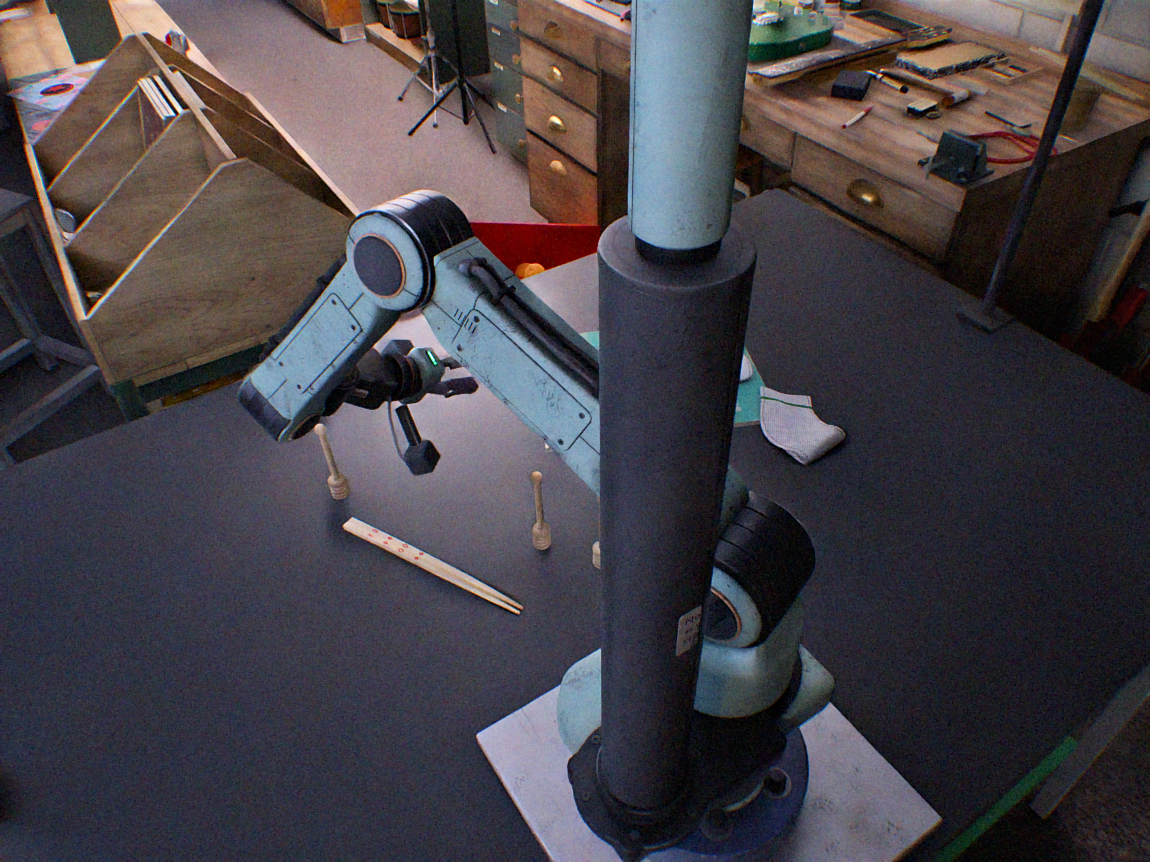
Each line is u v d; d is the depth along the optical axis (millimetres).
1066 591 884
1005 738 764
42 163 1822
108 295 1296
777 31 2076
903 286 1320
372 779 746
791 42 2043
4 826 714
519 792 719
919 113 1786
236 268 1387
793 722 584
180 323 1386
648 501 325
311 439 1078
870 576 904
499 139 3642
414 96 4294
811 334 1229
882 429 1076
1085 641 838
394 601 889
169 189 1506
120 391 1394
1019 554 922
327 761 758
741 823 652
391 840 706
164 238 1295
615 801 509
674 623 378
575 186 2847
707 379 285
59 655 843
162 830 713
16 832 711
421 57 4440
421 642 851
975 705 789
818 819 697
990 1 2066
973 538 940
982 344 1206
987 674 813
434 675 823
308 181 1642
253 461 1049
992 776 738
